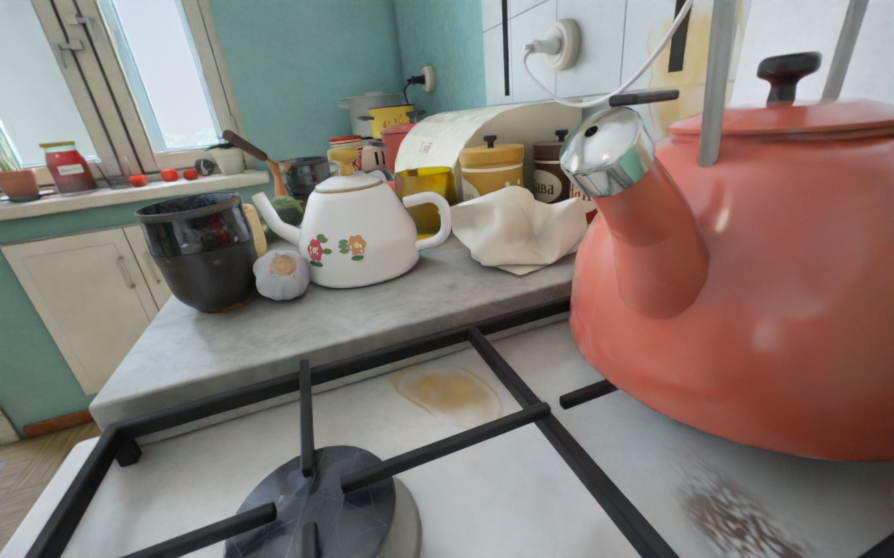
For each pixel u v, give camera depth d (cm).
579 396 21.0
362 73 145.0
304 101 141.4
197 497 21.7
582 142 13.2
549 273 36.6
